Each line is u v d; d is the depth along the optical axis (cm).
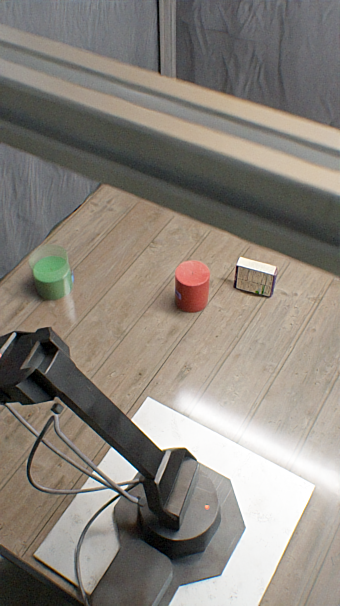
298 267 136.8
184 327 126.4
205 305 129.0
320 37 132.9
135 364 120.6
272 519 99.8
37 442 78.6
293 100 146.7
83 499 102.3
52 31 117.2
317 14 129.7
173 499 87.7
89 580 94.1
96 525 99.5
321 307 129.4
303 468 106.3
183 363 120.7
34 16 111.9
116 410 81.5
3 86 20.3
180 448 89.8
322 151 17.6
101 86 20.5
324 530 99.4
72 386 76.3
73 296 132.1
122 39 138.4
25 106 20.4
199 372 119.3
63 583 94.7
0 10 104.6
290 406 114.2
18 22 109.6
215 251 140.4
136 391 116.7
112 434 80.2
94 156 20.4
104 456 108.2
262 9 136.3
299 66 139.9
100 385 117.6
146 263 138.2
